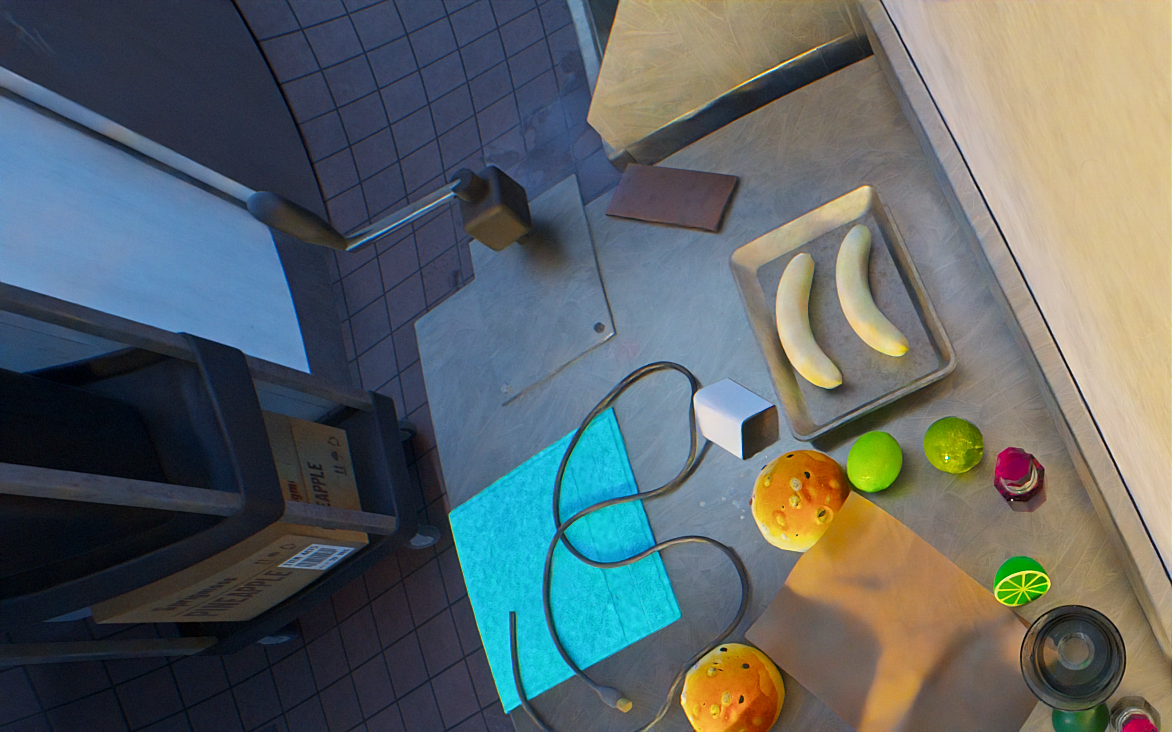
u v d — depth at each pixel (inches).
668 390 24.54
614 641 23.72
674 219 24.77
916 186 25.10
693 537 23.86
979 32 11.25
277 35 64.15
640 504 24.06
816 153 25.23
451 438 24.45
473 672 58.87
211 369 40.08
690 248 24.96
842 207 24.40
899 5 18.52
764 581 24.05
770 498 22.19
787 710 23.74
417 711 58.55
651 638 23.90
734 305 24.77
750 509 24.23
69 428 37.63
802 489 22.21
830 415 24.37
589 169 62.58
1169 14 5.08
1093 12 6.41
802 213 24.01
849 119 25.34
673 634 23.91
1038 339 20.62
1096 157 8.83
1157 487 15.94
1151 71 5.98
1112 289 11.47
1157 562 20.17
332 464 51.29
